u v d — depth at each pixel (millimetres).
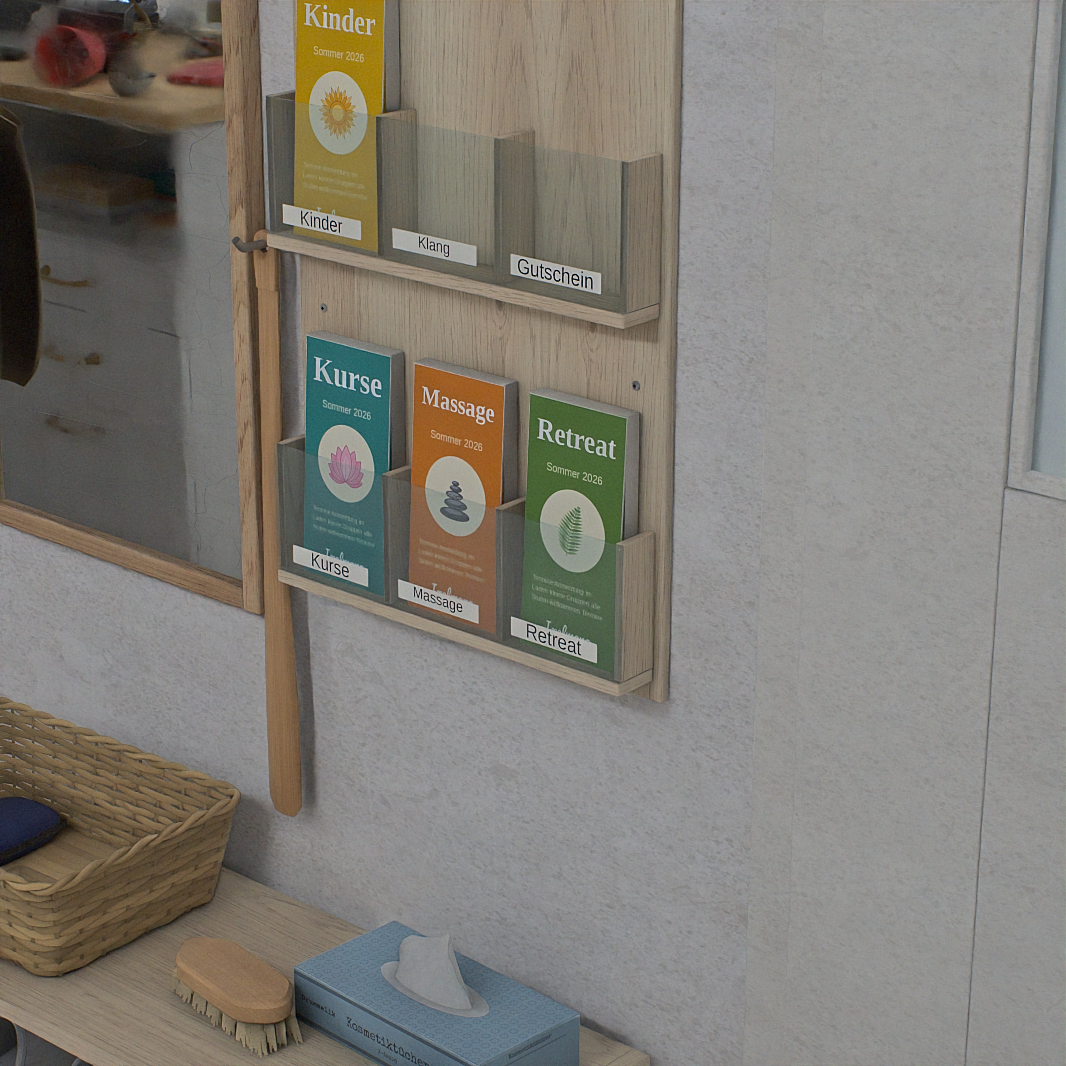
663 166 2007
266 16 2261
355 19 2148
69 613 2667
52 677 2715
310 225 2210
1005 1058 1989
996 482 1860
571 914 2304
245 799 2559
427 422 2213
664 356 2055
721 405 2047
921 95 1818
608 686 2125
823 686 2011
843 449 1940
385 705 2391
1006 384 1834
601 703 2214
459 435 2193
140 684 2621
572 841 2280
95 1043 2278
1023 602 1872
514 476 2187
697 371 2053
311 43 2186
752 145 1963
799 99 1906
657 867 2221
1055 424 1836
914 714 1961
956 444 1874
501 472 2171
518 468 2189
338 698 2431
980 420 1856
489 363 2179
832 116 1870
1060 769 1888
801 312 1955
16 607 2724
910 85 1821
